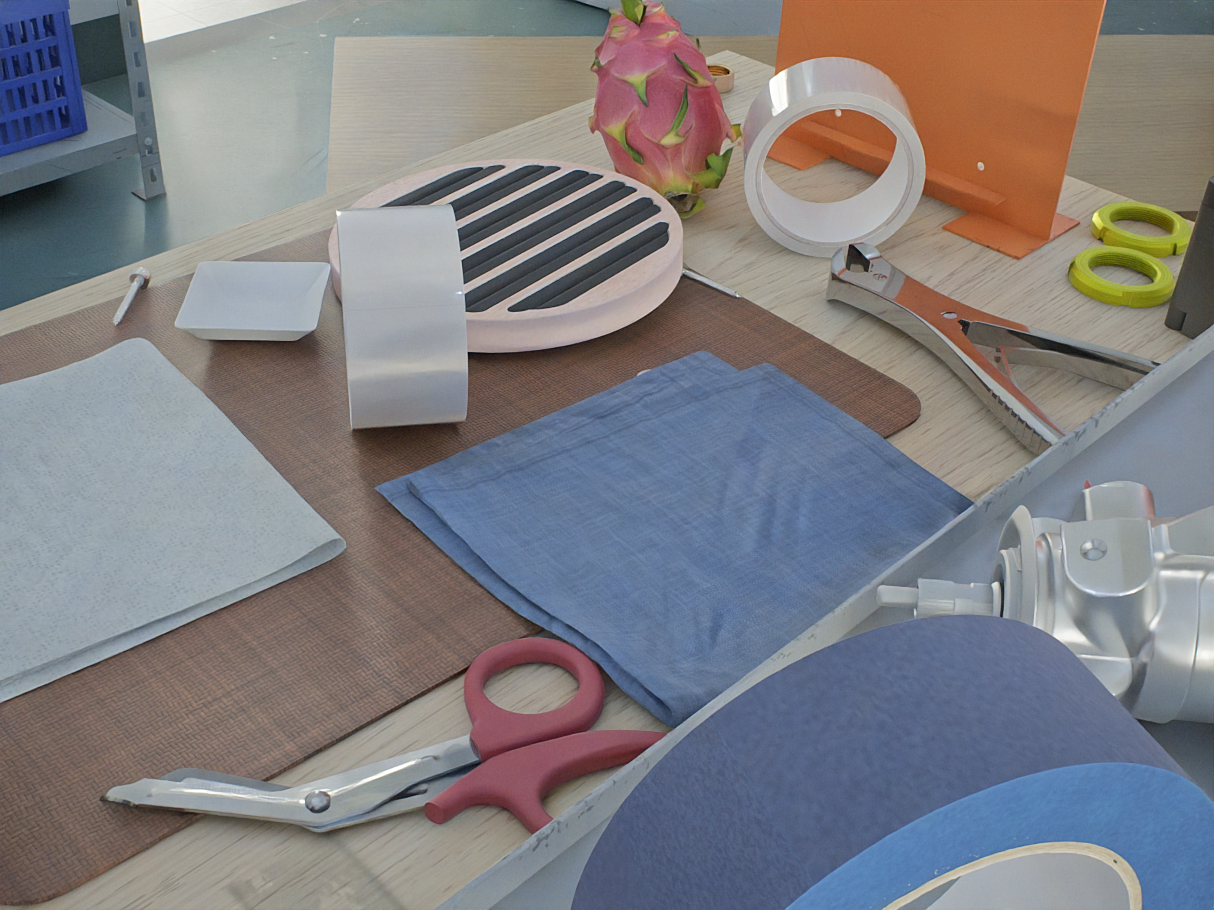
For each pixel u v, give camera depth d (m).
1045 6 0.790
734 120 0.968
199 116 2.846
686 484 0.635
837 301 0.782
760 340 0.742
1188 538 0.381
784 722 0.253
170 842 0.481
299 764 0.510
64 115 2.496
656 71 0.832
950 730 0.246
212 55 3.096
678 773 0.258
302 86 2.983
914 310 0.739
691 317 0.757
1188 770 0.401
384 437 0.662
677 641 0.560
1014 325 0.732
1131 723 0.266
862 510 0.629
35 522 0.597
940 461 0.669
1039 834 0.250
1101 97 2.051
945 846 0.241
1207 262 0.743
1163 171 1.862
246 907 0.462
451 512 0.607
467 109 1.929
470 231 0.776
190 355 0.710
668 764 0.261
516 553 0.593
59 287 2.307
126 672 0.538
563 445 0.655
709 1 3.214
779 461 0.652
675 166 0.837
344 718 0.524
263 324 0.733
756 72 1.037
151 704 0.526
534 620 0.562
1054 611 0.389
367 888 0.469
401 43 2.107
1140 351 0.754
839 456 0.659
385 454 0.652
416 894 0.468
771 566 0.597
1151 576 0.370
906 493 0.643
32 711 0.521
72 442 0.642
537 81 2.015
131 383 0.675
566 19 3.353
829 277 0.767
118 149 2.476
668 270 0.745
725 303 0.770
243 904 0.463
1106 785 0.249
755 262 0.813
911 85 0.867
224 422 0.649
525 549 0.596
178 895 0.464
